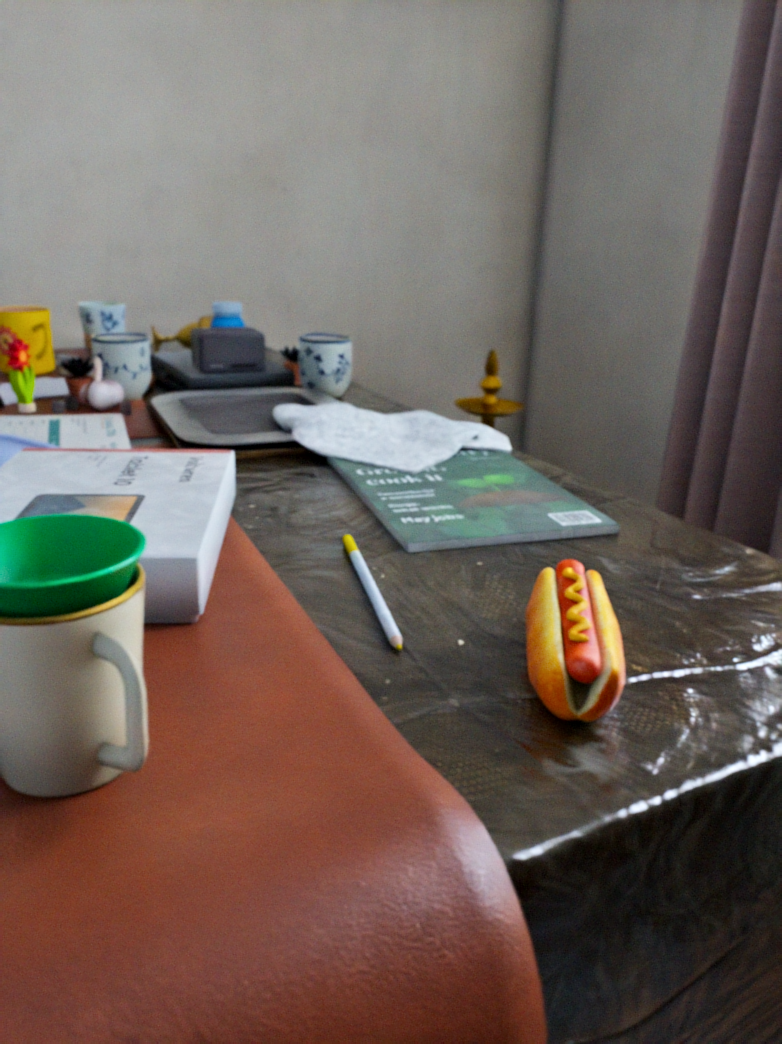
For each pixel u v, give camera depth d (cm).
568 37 190.3
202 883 34.7
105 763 40.8
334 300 191.1
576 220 195.2
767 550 144.1
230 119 169.7
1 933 32.0
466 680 53.2
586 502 86.6
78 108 158.0
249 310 183.8
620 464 191.3
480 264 203.7
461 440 99.8
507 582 67.5
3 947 31.3
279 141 175.1
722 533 140.6
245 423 109.0
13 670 37.9
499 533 75.1
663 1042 49.1
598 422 196.5
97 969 30.9
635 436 185.8
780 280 126.5
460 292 203.8
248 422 109.6
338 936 33.7
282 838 37.5
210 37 163.5
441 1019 33.4
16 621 36.9
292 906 34.2
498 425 221.0
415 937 34.5
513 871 37.8
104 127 160.8
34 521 43.7
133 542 42.4
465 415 215.7
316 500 84.7
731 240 136.2
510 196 201.2
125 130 162.5
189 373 125.9
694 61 159.2
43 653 37.6
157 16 158.6
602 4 179.4
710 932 47.4
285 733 46.9
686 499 152.6
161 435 105.7
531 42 191.1
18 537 43.2
